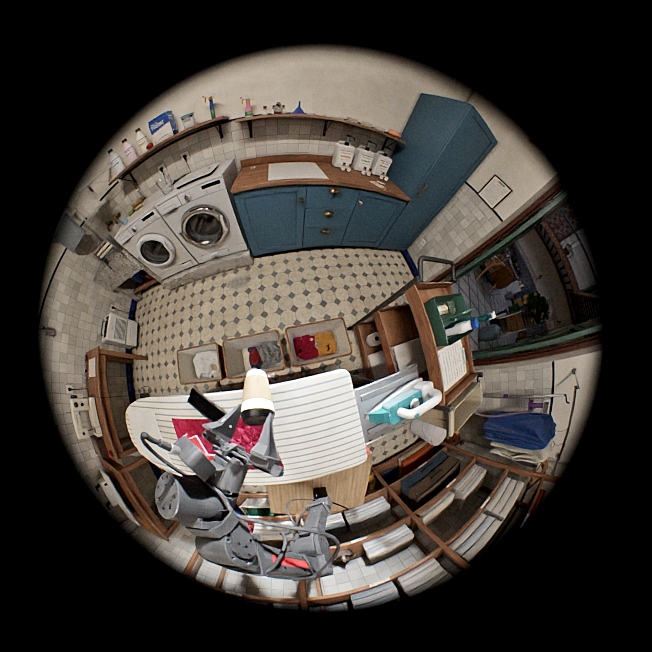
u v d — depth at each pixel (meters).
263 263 1.463
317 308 1.422
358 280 1.579
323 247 1.624
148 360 0.954
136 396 0.773
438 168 0.493
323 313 1.418
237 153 0.556
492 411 0.706
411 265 1.783
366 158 0.740
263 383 0.256
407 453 1.057
